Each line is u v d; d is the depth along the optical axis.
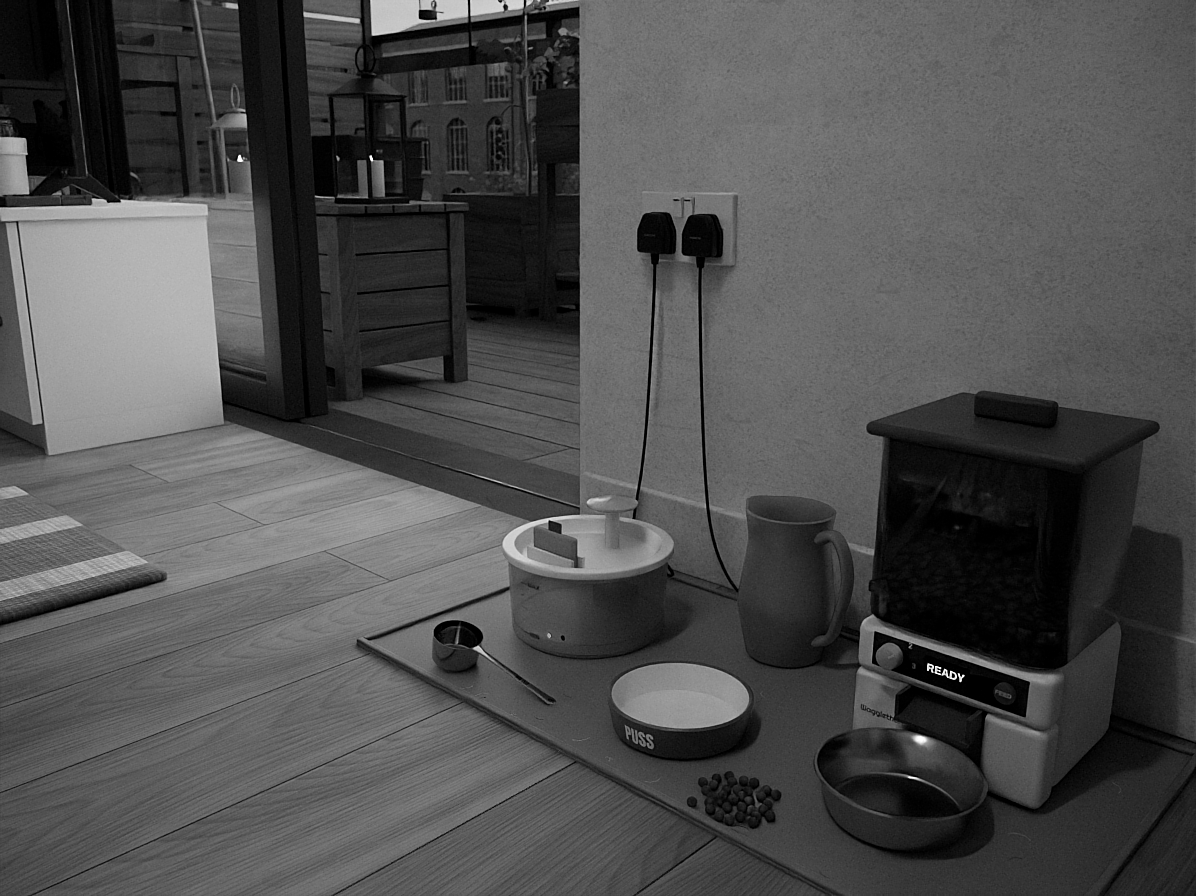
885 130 1.112
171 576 1.389
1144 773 0.937
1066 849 0.832
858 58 1.118
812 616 1.107
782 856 0.814
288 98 2.081
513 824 0.866
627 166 1.366
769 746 0.979
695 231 1.268
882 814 0.807
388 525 1.591
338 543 1.514
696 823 0.864
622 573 1.118
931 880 0.795
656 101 1.314
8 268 1.882
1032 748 0.861
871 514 1.207
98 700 1.065
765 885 0.793
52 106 2.058
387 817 0.875
